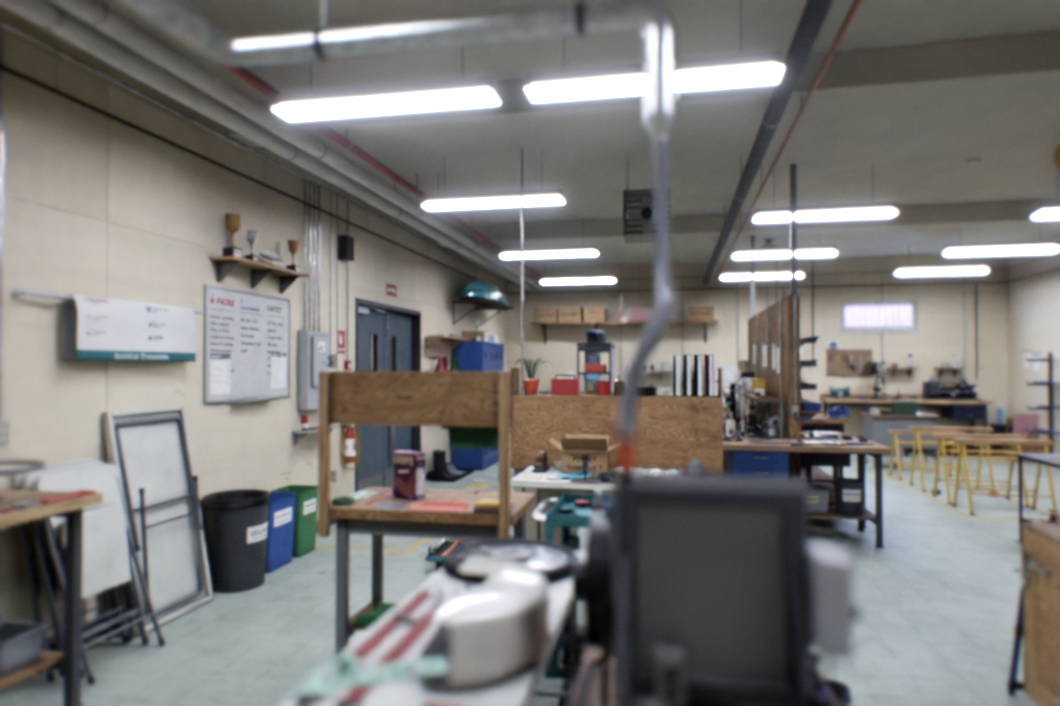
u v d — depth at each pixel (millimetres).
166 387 4310
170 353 4202
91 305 3642
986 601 4328
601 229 8786
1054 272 10114
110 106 3894
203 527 4646
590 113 4499
